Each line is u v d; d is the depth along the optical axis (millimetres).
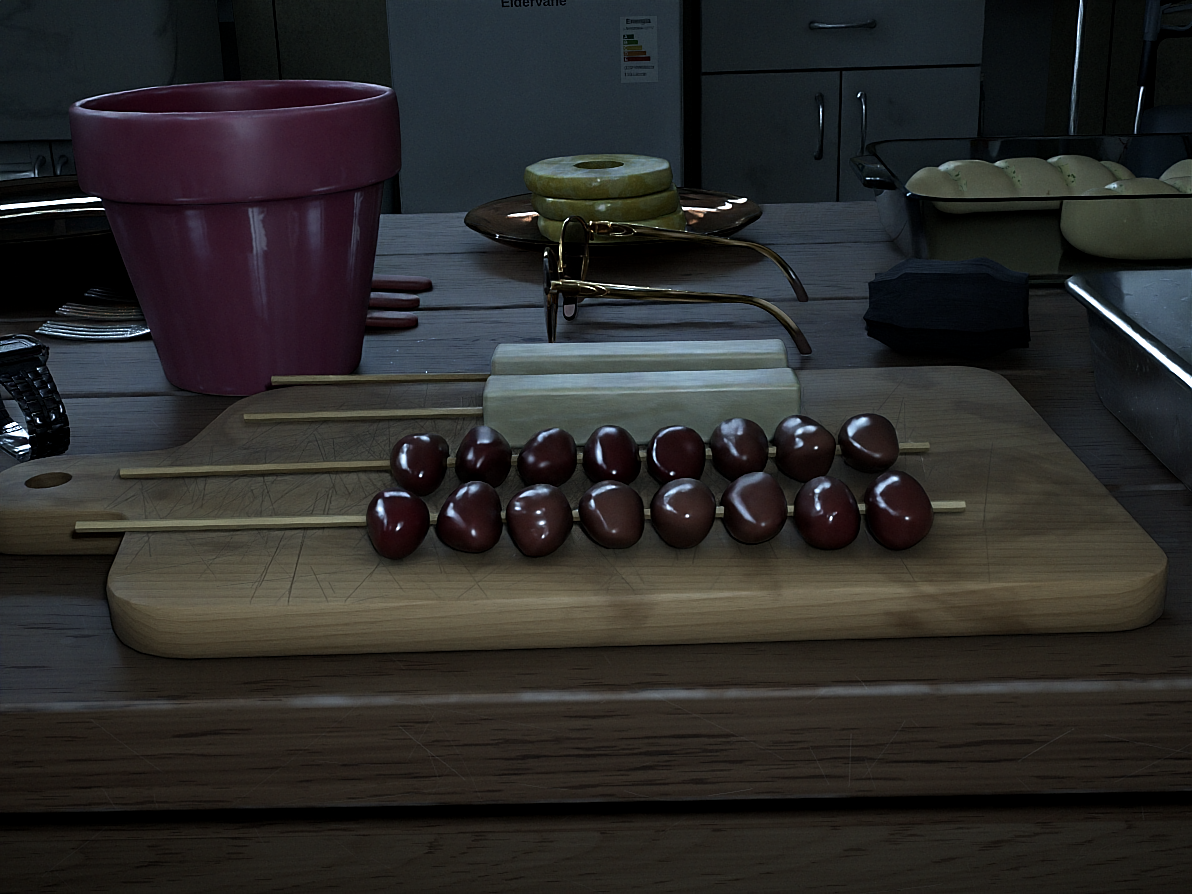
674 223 906
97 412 636
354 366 680
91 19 3036
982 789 402
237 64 3599
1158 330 616
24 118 3111
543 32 2954
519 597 411
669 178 910
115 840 487
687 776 401
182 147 587
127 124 590
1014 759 398
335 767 402
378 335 741
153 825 485
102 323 780
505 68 2979
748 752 399
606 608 411
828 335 716
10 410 643
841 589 410
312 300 637
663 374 531
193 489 497
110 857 489
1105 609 412
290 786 404
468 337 732
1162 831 481
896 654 408
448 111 3010
